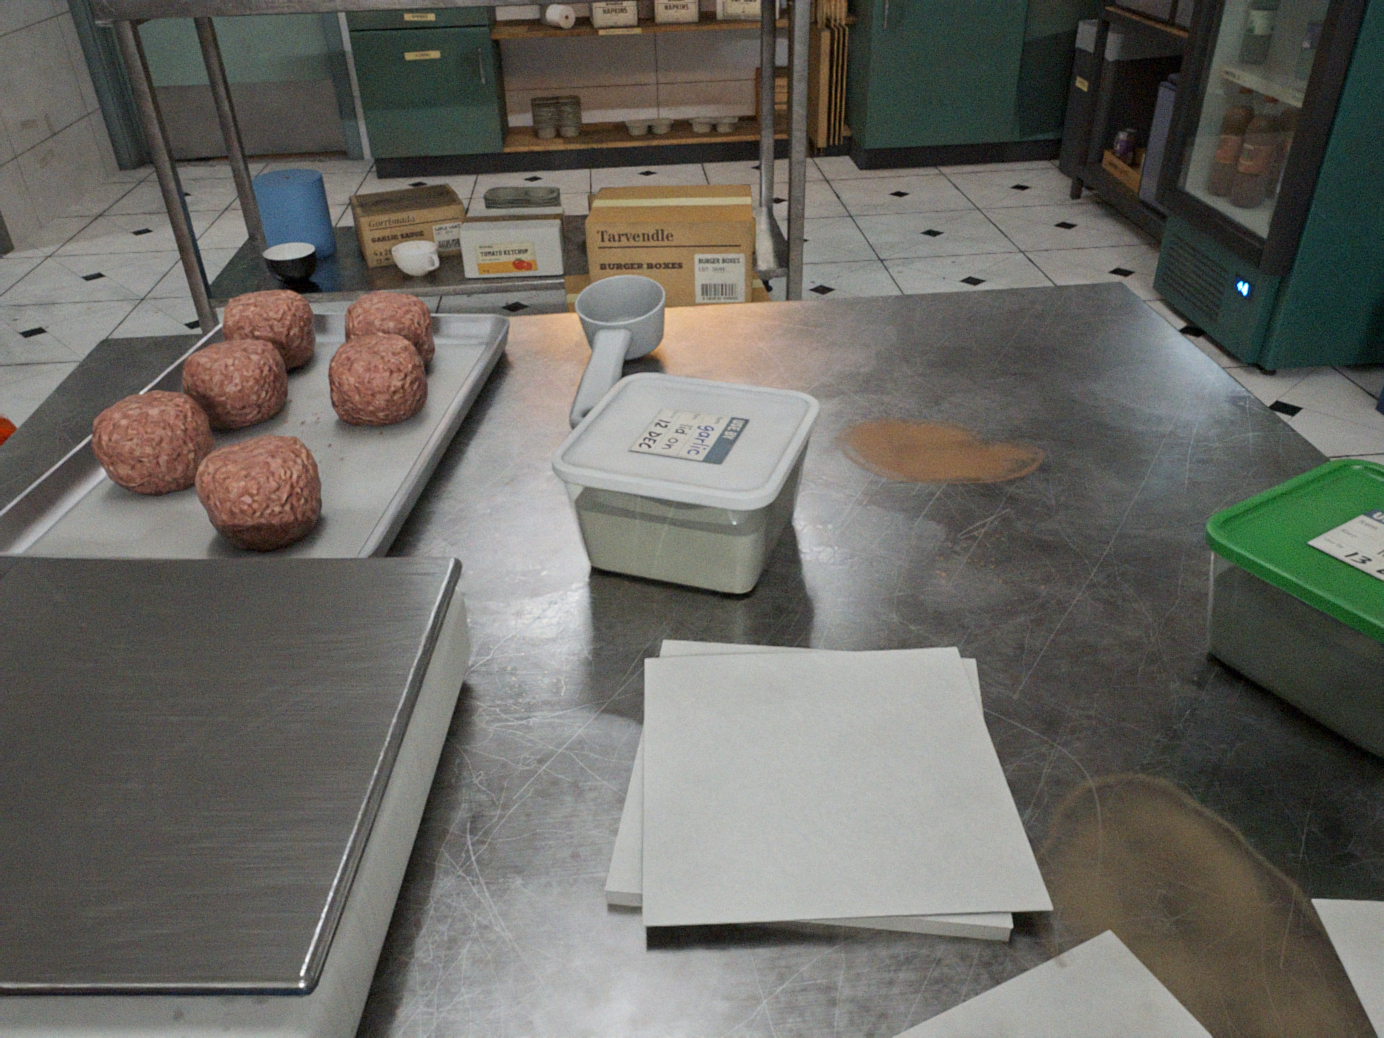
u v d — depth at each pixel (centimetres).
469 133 426.1
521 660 47.1
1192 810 39.1
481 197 413.2
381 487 59.1
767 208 309.0
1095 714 43.4
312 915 29.2
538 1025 32.9
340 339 76.4
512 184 426.9
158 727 35.5
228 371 62.8
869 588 50.8
